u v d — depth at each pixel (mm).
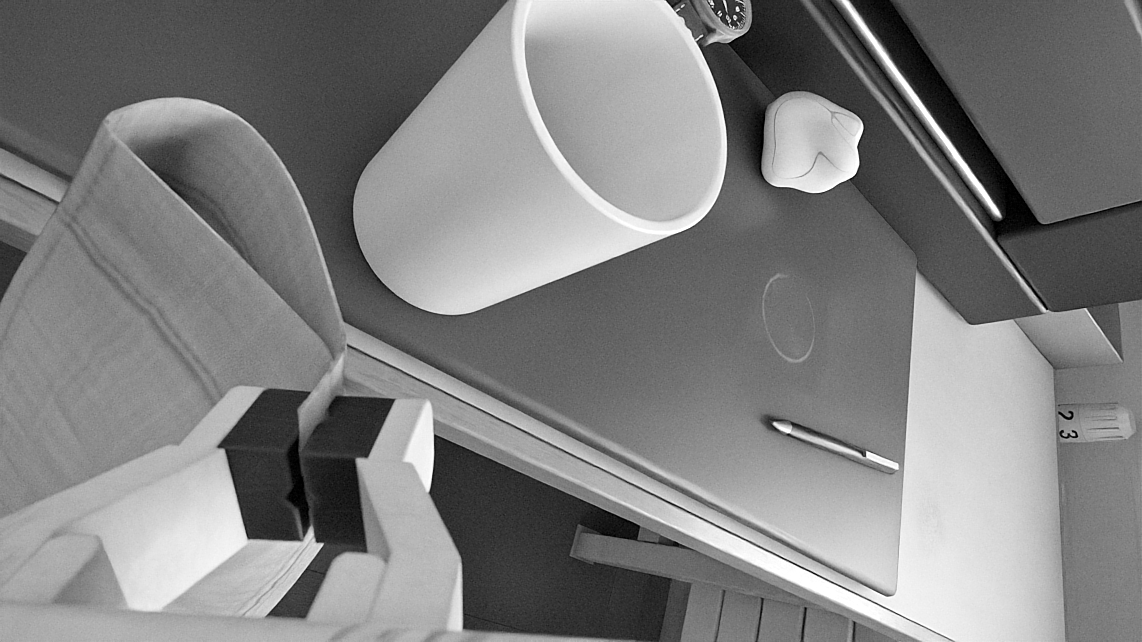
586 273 276
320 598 61
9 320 132
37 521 67
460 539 1019
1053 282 491
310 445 84
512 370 244
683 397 302
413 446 88
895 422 434
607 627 1174
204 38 193
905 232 489
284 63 208
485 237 162
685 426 300
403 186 176
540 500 1128
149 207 106
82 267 116
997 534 556
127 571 75
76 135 169
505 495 1085
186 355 112
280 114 204
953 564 492
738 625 946
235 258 106
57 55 169
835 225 427
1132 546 720
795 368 367
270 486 85
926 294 547
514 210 147
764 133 369
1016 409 639
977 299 538
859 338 421
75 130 169
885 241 472
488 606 1030
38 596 59
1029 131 379
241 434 84
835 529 365
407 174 173
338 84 218
